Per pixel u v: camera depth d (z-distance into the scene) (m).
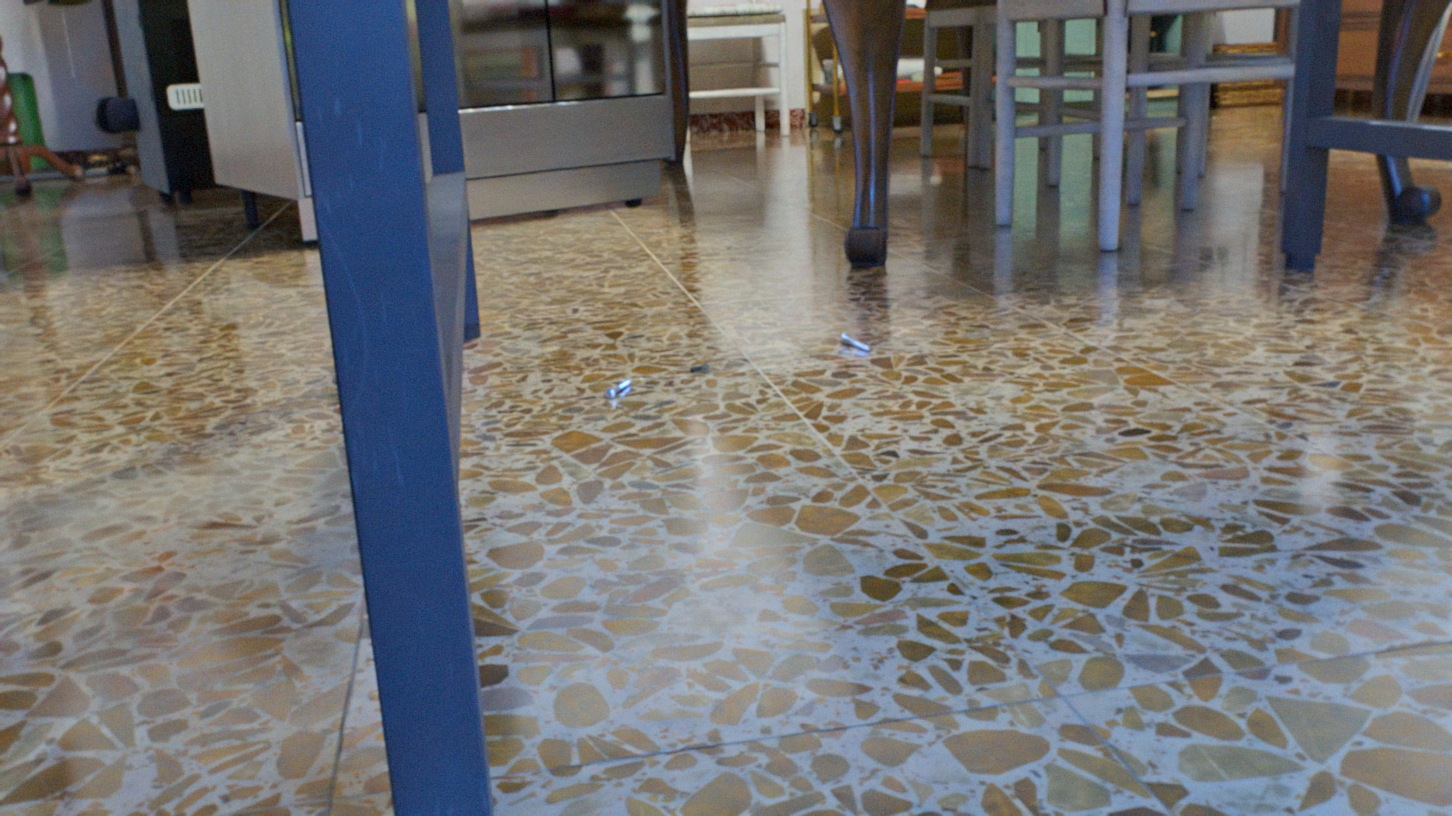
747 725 0.709
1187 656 0.762
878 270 2.056
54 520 1.088
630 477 1.126
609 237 2.555
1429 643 0.763
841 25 2.002
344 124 0.475
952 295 1.834
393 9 0.468
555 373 1.501
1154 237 2.242
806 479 1.099
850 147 4.345
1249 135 4.076
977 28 3.425
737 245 2.377
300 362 1.618
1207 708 0.703
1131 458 1.112
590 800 0.645
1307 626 0.792
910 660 0.773
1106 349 1.488
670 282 2.040
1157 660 0.759
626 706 0.736
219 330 1.838
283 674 0.794
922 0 5.001
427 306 0.498
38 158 4.622
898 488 1.067
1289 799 0.618
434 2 1.581
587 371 1.503
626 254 2.335
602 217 2.861
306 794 0.663
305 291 2.117
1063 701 0.718
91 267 2.491
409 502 0.518
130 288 2.229
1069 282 1.886
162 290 2.193
